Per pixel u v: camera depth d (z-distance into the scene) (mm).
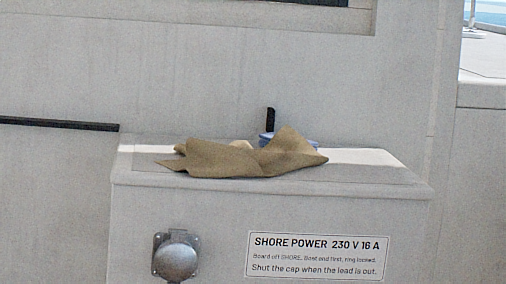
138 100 1717
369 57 1679
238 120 1708
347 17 1717
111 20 1707
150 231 1381
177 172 1388
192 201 1372
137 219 1381
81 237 1750
